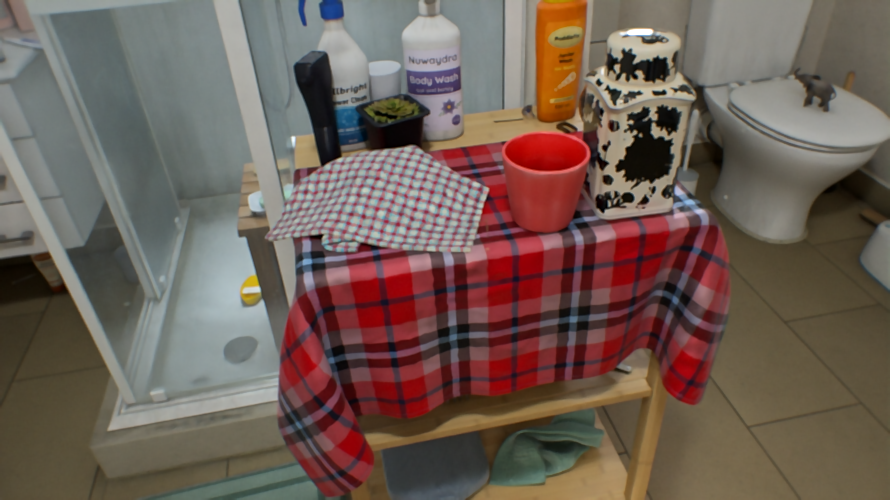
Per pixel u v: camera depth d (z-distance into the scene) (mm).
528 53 1141
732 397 1594
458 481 1187
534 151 830
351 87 957
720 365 1682
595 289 839
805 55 2378
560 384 1024
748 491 1385
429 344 836
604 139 770
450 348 857
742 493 1381
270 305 1537
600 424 1338
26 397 1708
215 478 1475
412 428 968
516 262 789
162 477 1485
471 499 1212
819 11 2286
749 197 2118
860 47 2199
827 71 2362
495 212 851
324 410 801
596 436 1251
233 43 1048
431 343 837
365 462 853
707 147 2514
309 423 832
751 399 1586
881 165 2190
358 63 945
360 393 874
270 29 1944
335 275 753
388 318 795
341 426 815
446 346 852
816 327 1779
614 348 914
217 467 1500
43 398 1702
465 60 1631
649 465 1123
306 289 750
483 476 1202
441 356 858
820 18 2303
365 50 2037
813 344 1727
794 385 1616
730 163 2176
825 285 1920
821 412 1545
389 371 842
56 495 1459
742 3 2018
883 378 1620
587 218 828
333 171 881
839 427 1507
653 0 2140
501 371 889
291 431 881
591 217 830
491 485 1234
